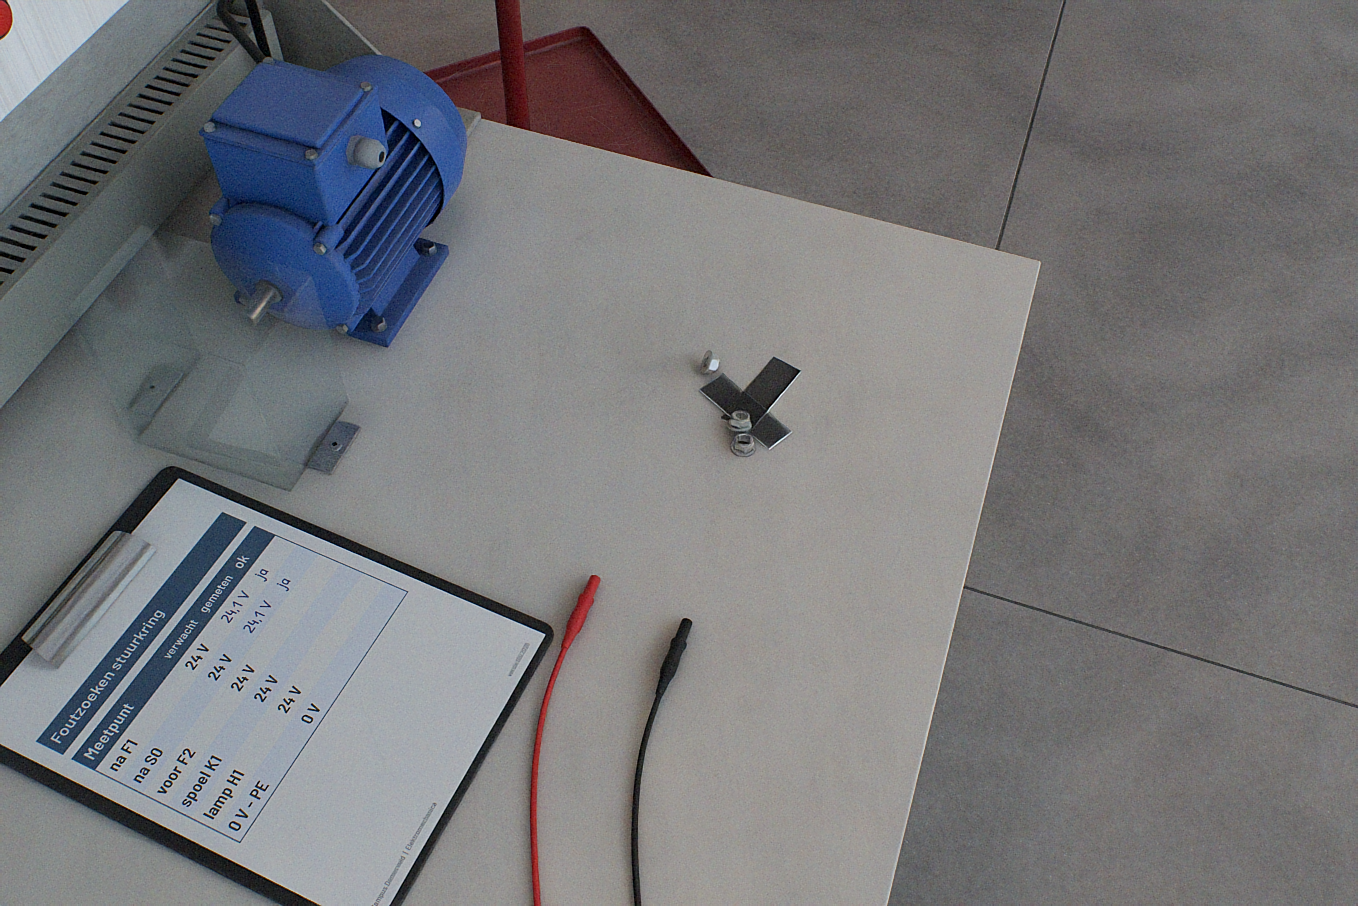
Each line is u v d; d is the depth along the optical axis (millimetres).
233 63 1031
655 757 778
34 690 787
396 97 947
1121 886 1485
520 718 790
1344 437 1906
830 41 2469
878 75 2408
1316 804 1553
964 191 2216
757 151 2264
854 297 1020
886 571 864
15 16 804
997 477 1841
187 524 865
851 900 728
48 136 929
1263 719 1620
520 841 743
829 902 727
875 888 733
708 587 852
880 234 1065
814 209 1082
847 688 810
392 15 2478
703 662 818
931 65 2432
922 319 1007
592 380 959
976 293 1027
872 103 2356
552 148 1119
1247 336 2026
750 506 893
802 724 794
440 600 835
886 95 2372
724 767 775
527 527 877
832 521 887
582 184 1092
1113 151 2293
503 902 722
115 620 818
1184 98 2394
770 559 867
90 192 920
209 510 872
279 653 808
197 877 725
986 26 2515
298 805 748
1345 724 1619
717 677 812
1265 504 1826
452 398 944
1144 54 2474
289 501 884
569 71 2261
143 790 751
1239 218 2195
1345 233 2179
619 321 996
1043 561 1755
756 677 812
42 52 835
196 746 768
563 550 866
